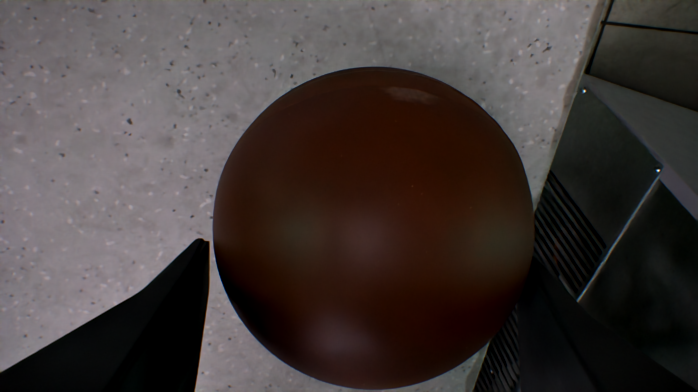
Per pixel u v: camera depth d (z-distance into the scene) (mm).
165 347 153
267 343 171
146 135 272
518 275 168
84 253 290
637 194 1067
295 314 159
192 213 290
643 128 1120
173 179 282
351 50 271
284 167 159
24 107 259
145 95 265
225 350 323
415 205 153
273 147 163
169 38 258
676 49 1264
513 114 295
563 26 282
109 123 268
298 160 158
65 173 273
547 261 1197
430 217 154
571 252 1155
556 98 296
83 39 253
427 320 157
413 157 156
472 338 166
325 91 167
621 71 1265
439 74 282
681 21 1242
